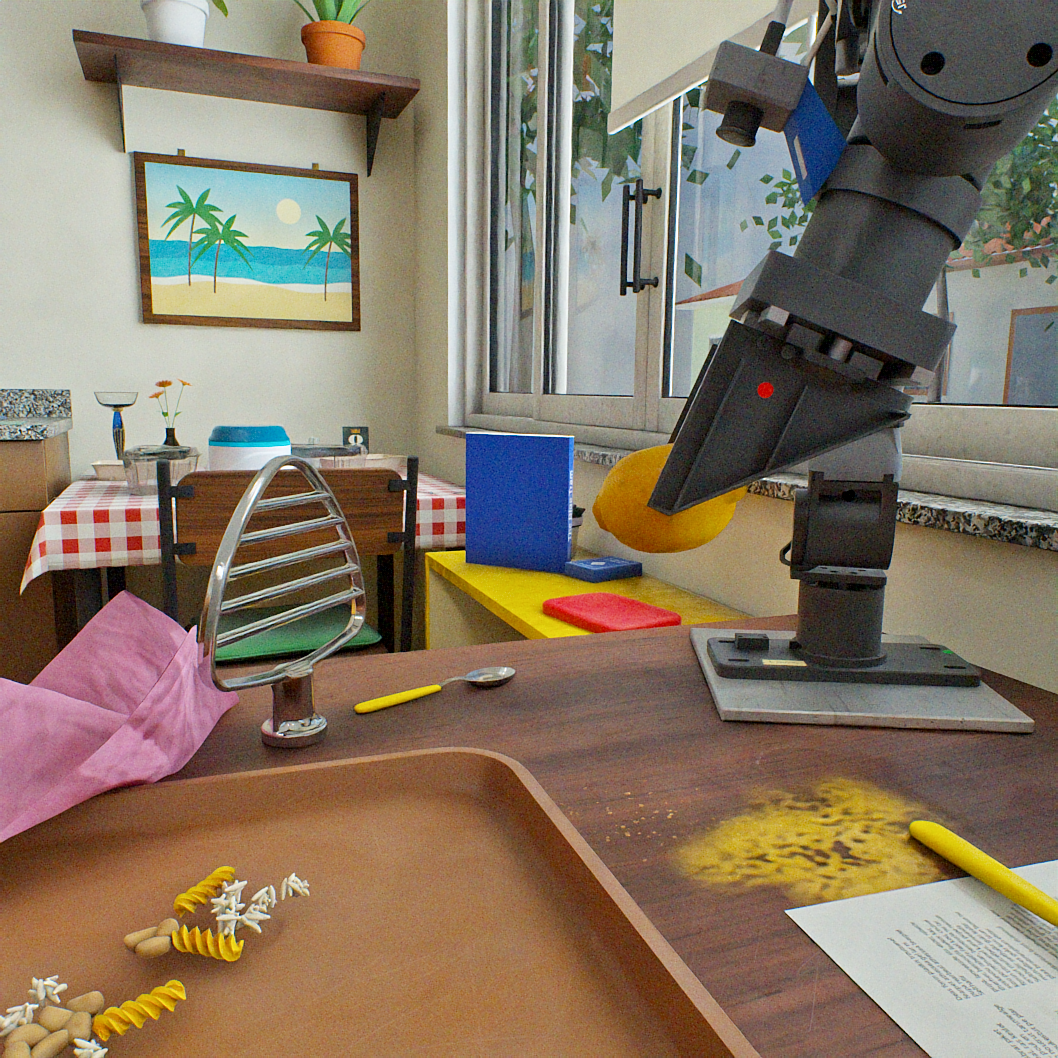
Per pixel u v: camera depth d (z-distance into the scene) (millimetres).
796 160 358
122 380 2270
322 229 2374
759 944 347
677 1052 281
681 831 435
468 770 470
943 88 258
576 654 724
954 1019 306
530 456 1275
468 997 309
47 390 2193
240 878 382
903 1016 307
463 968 325
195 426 2351
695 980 292
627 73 1212
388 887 377
